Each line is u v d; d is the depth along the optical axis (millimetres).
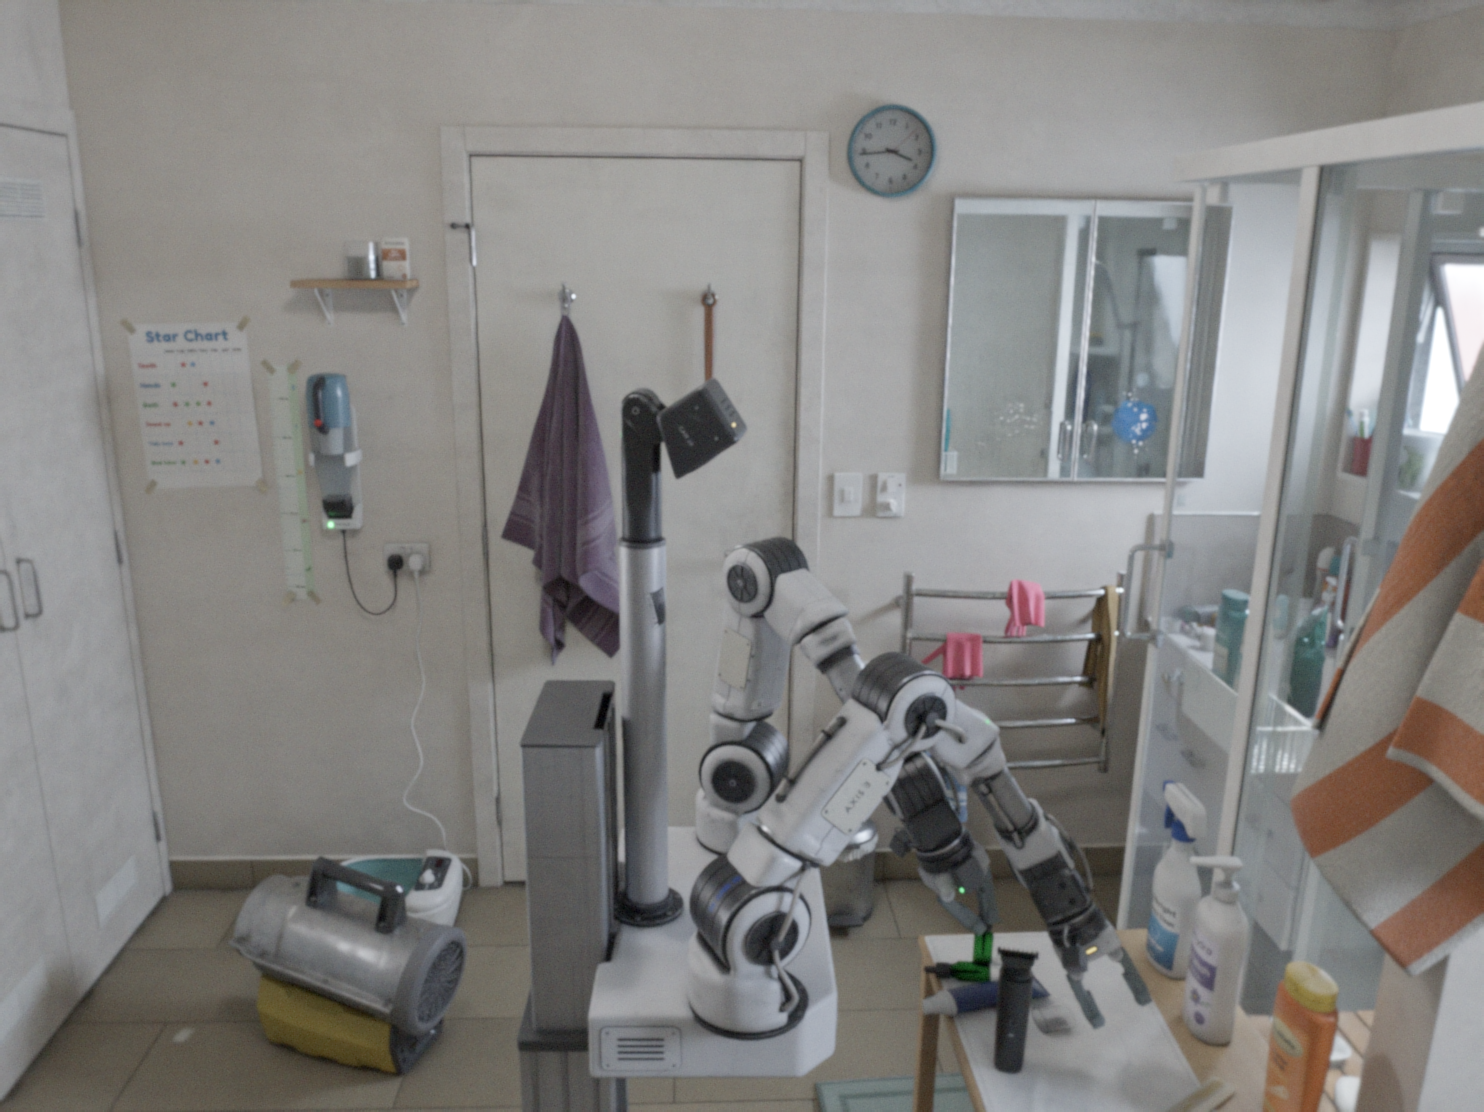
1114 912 3249
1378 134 1382
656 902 1384
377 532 3066
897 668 1209
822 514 3119
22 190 2540
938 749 1230
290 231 2858
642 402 1225
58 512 2704
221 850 3279
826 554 3149
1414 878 1152
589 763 1256
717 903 1174
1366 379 3060
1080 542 3179
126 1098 2477
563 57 2789
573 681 1427
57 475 2699
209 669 3139
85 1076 2539
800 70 2826
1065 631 3244
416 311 2925
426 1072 2582
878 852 3381
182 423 2963
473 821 3297
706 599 3168
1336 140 1473
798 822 1174
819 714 3269
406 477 3033
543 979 1325
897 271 2964
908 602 3090
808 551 3131
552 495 2957
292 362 2941
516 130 2816
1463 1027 1200
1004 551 3174
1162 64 2867
